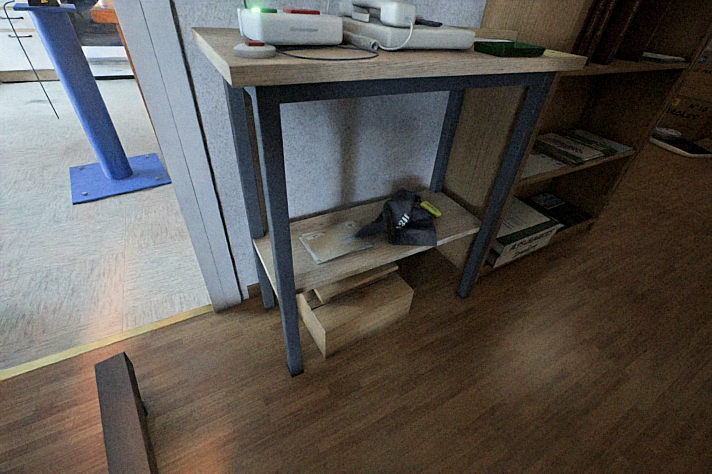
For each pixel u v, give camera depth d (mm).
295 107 789
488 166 1006
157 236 1283
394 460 728
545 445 775
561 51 738
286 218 562
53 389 798
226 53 414
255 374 865
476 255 1016
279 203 537
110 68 2907
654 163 2301
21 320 943
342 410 808
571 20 705
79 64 1294
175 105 652
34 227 1273
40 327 929
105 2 992
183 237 1290
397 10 486
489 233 959
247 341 943
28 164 1659
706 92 2568
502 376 911
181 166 723
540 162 1101
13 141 1853
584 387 901
